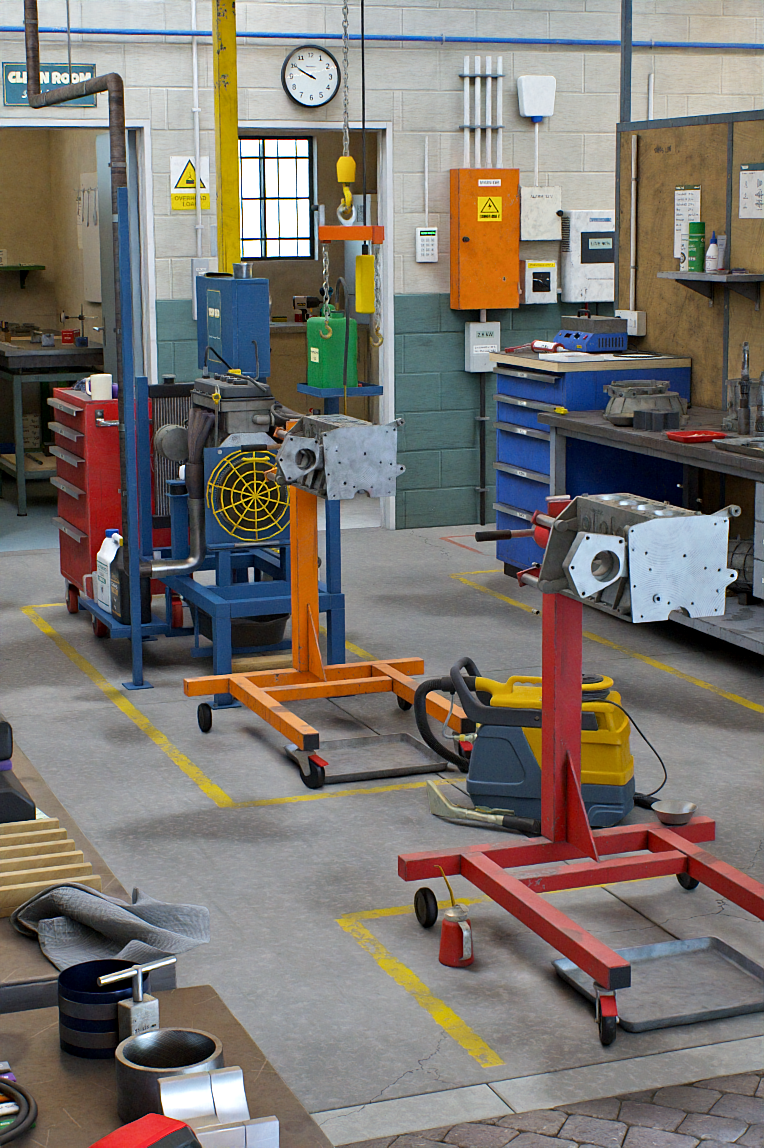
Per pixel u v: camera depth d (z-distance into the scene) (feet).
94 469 24.914
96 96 30.738
